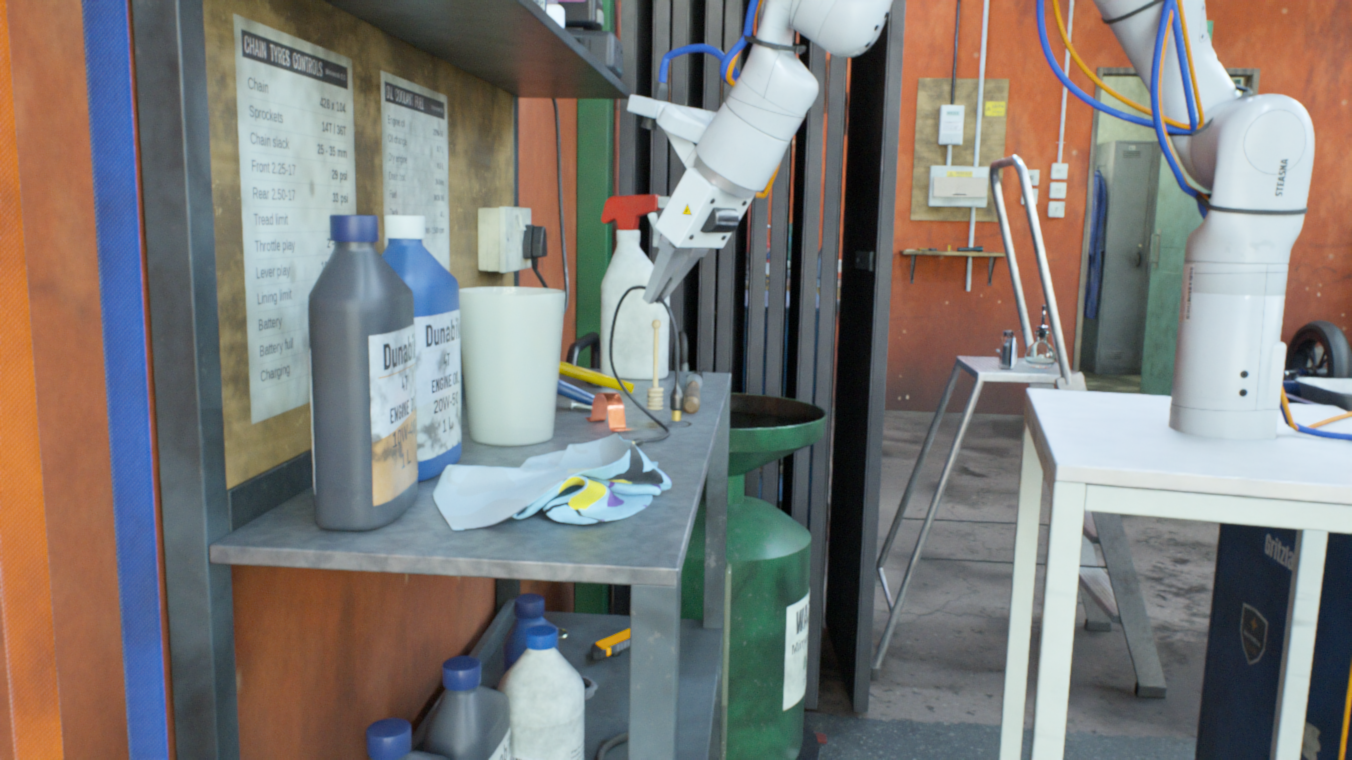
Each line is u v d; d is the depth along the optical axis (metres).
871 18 0.863
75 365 0.631
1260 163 0.972
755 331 2.280
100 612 0.663
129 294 0.573
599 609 2.352
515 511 0.780
